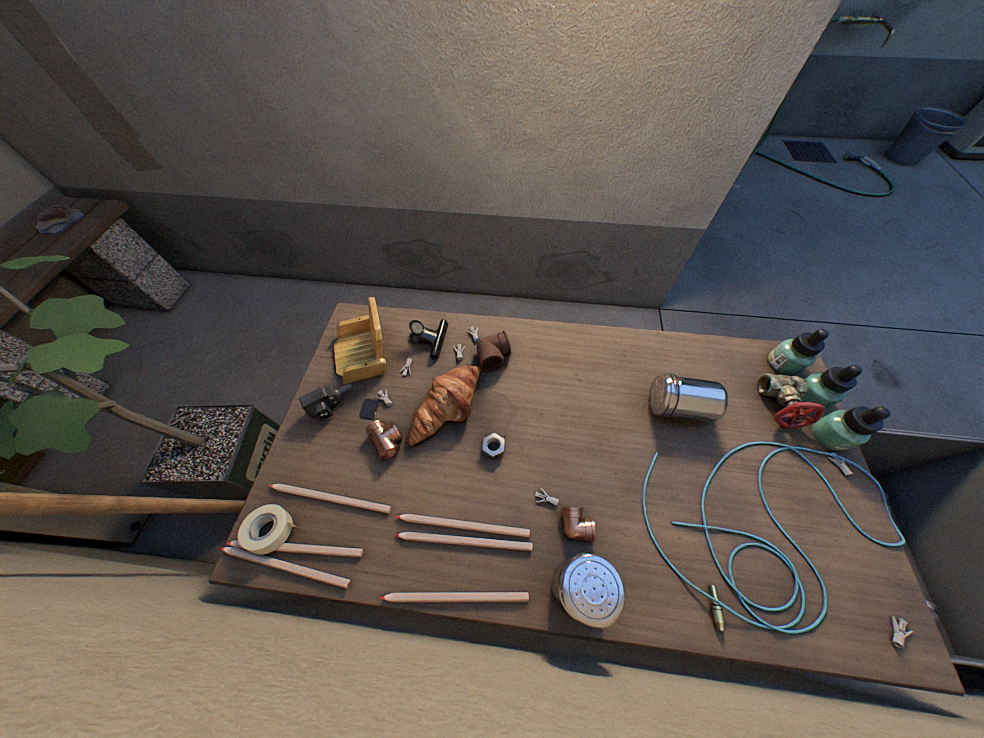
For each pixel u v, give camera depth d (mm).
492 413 535
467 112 1083
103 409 791
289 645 285
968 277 1794
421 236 1507
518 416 532
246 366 1558
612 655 454
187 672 198
